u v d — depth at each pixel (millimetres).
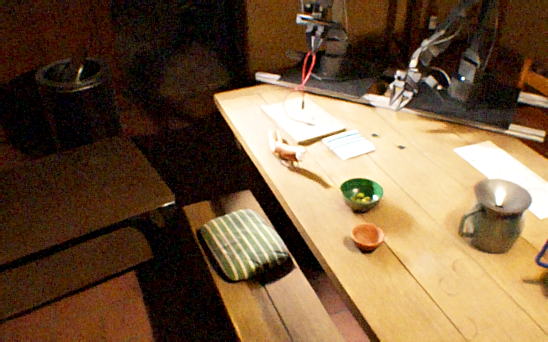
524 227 1440
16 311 2004
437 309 1212
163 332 2109
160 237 2338
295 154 1646
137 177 2238
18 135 3388
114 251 2271
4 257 1860
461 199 1549
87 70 2870
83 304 2240
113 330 2123
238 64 4137
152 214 2474
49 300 2261
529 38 4057
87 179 2234
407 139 1838
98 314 2193
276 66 4057
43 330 2127
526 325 1165
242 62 3980
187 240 2559
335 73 2175
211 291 2123
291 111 1991
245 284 1706
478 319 1185
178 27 5120
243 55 3950
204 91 3933
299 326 1563
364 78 2174
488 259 1341
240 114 2018
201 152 3224
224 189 2900
